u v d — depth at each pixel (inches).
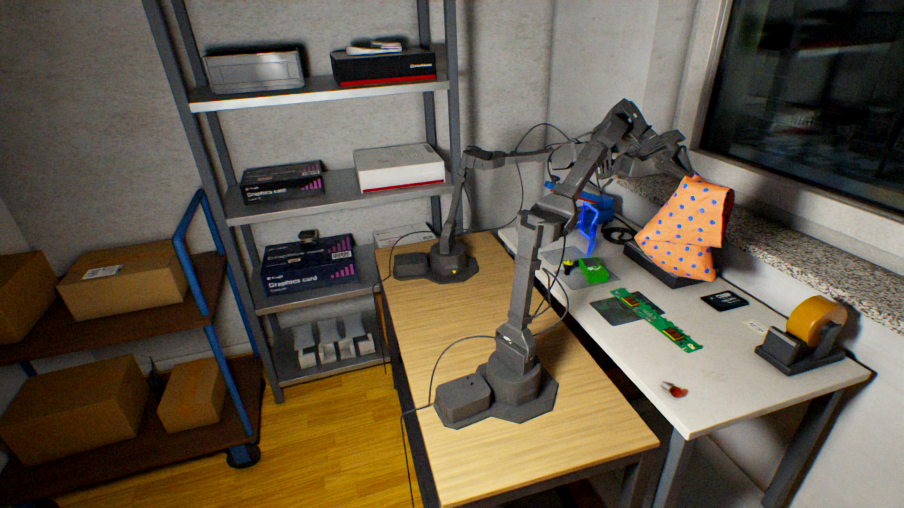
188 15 65.08
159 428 67.28
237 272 67.28
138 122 69.28
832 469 46.62
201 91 63.48
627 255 59.40
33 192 69.36
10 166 66.97
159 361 88.56
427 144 80.27
